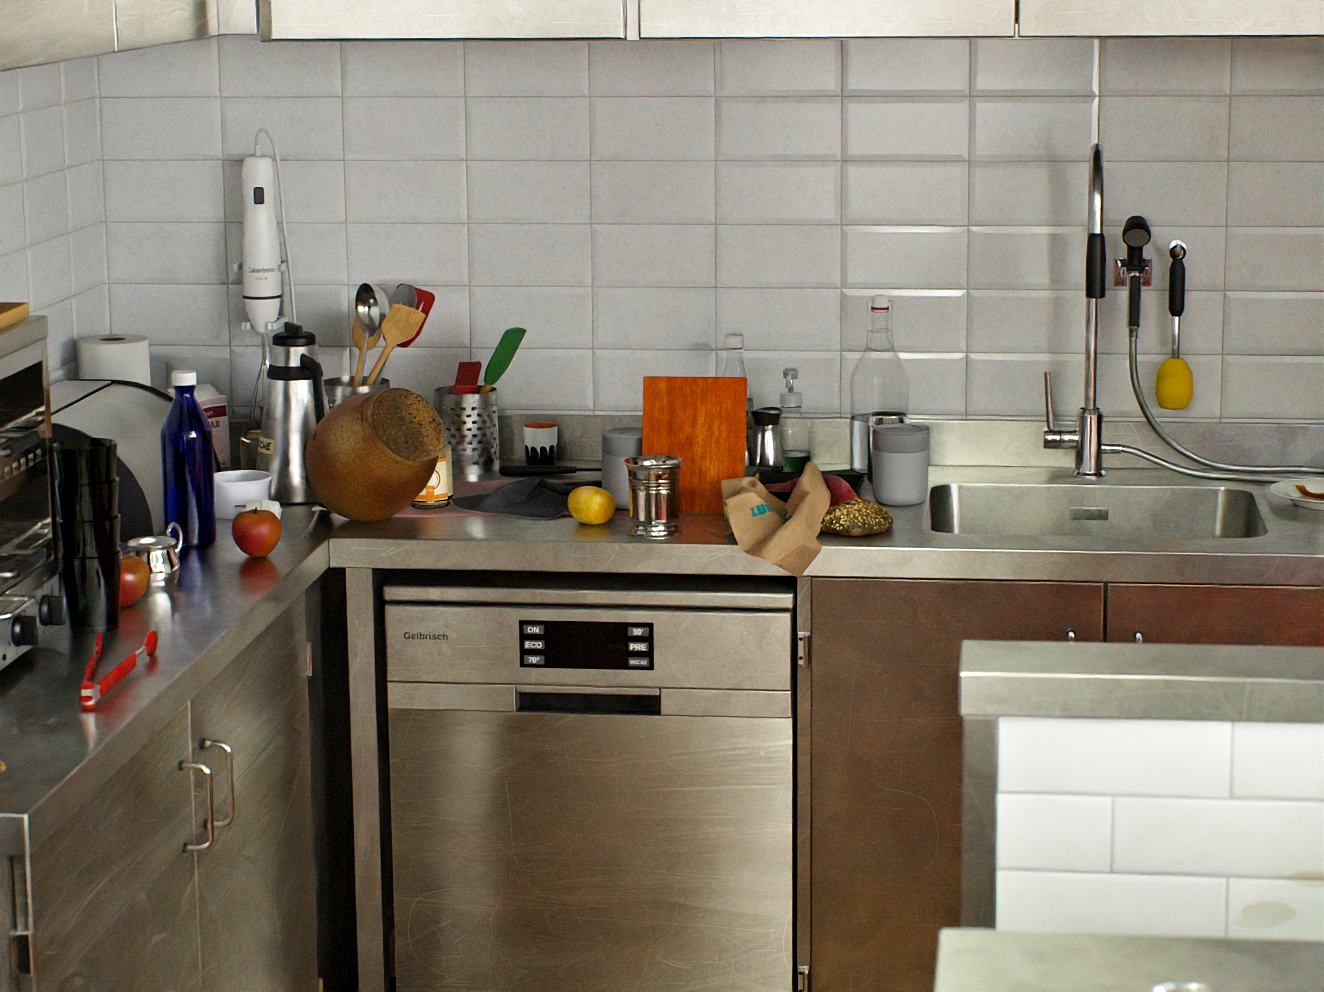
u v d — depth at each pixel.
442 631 4.215
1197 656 2.558
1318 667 2.518
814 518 4.116
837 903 4.225
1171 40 4.532
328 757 4.365
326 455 4.206
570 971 4.298
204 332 4.811
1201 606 4.075
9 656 3.428
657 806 4.232
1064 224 4.610
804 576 4.155
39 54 3.518
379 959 4.350
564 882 4.271
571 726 4.222
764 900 4.247
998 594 4.106
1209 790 2.514
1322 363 4.603
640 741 4.215
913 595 4.121
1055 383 4.660
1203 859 2.527
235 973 3.774
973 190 4.615
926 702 4.150
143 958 3.368
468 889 4.295
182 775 3.517
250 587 3.882
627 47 4.635
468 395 4.613
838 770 4.185
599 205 4.691
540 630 4.192
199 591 3.862
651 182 4.673
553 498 4.388
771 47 4.608
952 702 4.145
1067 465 4.657
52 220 4.552
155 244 4.792
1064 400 4.663
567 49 4.647
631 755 4.221
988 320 4.652
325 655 4.336
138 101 4.749
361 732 4.282
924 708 4.152
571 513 4.257
